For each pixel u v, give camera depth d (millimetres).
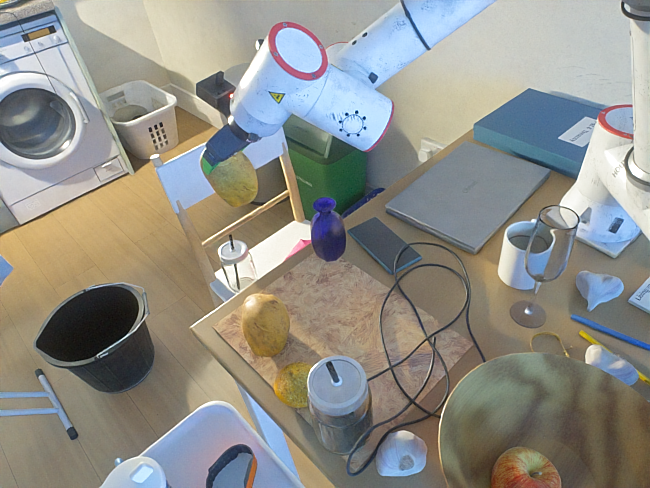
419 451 598
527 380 643
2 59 1977
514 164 1061
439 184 1033
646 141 628
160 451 661
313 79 554
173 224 2252
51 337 1515
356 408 559
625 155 752
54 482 1400
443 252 913
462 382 618
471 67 1404
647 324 752
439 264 885
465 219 941
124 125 2488
